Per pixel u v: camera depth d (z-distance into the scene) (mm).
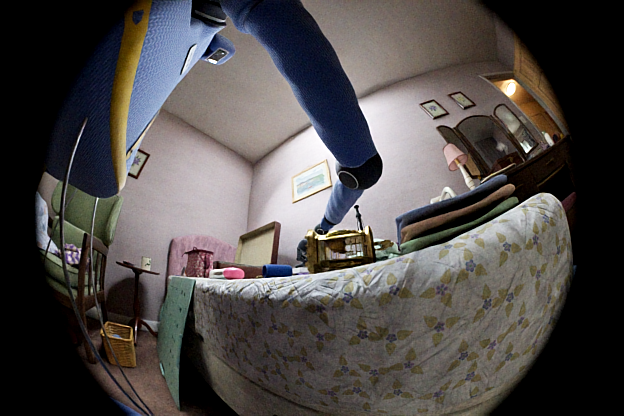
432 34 544
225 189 1853
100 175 79
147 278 767
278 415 120
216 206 1671
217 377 249
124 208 725
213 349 302
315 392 112
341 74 190
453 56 673
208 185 1644
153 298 741
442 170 831
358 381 98
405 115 1123
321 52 158
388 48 906
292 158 1870
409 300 108
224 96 1342
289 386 135
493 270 64
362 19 644
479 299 65
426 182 892
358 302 136
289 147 2003
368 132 277
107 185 104
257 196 2055
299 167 1729
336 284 167
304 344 150
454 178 762
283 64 181
